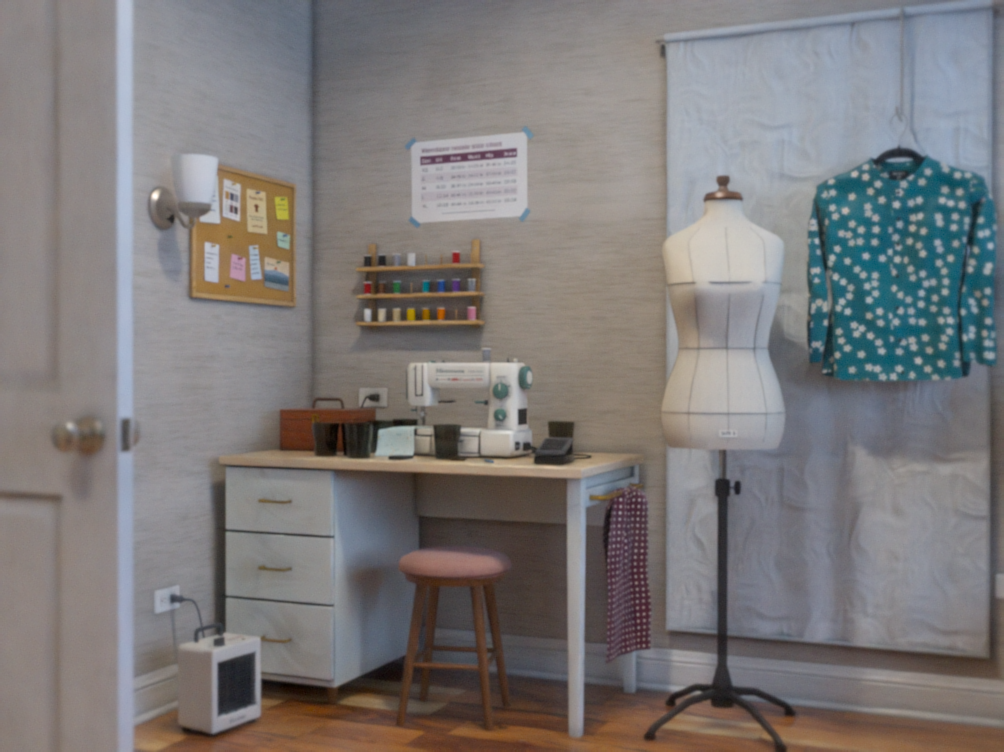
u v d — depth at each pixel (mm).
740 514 3780
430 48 4221
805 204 3702
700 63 3817
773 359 3744
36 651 2083
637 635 3670
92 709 2028
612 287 3966
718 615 3491
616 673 3956
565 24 4024
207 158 3549
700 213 3829
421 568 3475
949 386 3546
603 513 3913
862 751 3273
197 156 3532
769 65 3733
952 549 3545
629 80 3939
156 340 3626
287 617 3741
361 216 4334
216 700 3392
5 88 2105
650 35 3910
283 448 4058
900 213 3466
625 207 3947
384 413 4303
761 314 3383
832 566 3683
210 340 3866
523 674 4068
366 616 3870
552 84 4044
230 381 3964
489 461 3547
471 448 3734
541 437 4068
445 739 3377
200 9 3813
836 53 3656
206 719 3392
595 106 3985
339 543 3717
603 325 3979
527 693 3854
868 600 3635
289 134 4275
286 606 3742
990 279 3371
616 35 3955
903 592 3590
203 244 3817
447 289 4202
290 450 4048
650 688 3895
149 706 3582
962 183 3404
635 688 3881
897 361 3477
